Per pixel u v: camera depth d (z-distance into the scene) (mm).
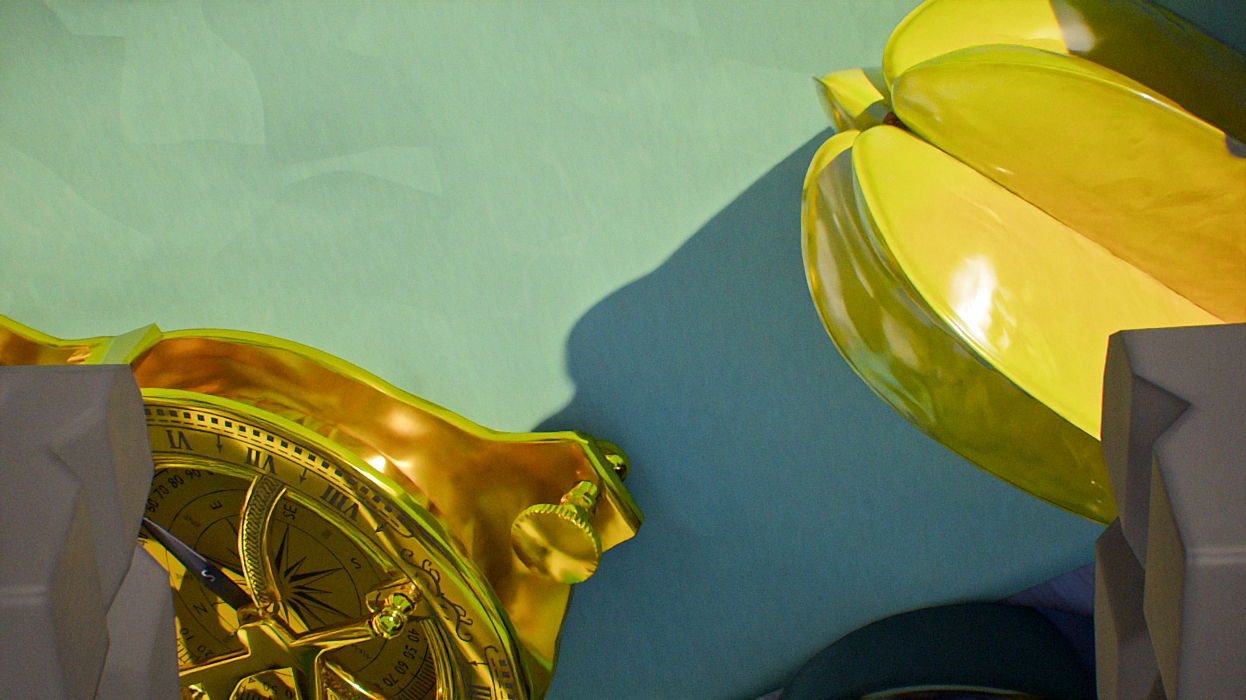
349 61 452
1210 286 365
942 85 359
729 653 492
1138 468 102
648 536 485
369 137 459
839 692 462
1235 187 355
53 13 464
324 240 474
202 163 472
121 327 499
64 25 465
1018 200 362
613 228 453
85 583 97
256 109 462
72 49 468
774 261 446
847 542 471
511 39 440
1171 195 356
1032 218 361
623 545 488
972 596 468
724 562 482
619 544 488
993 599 467
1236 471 95
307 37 452
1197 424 97
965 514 460
